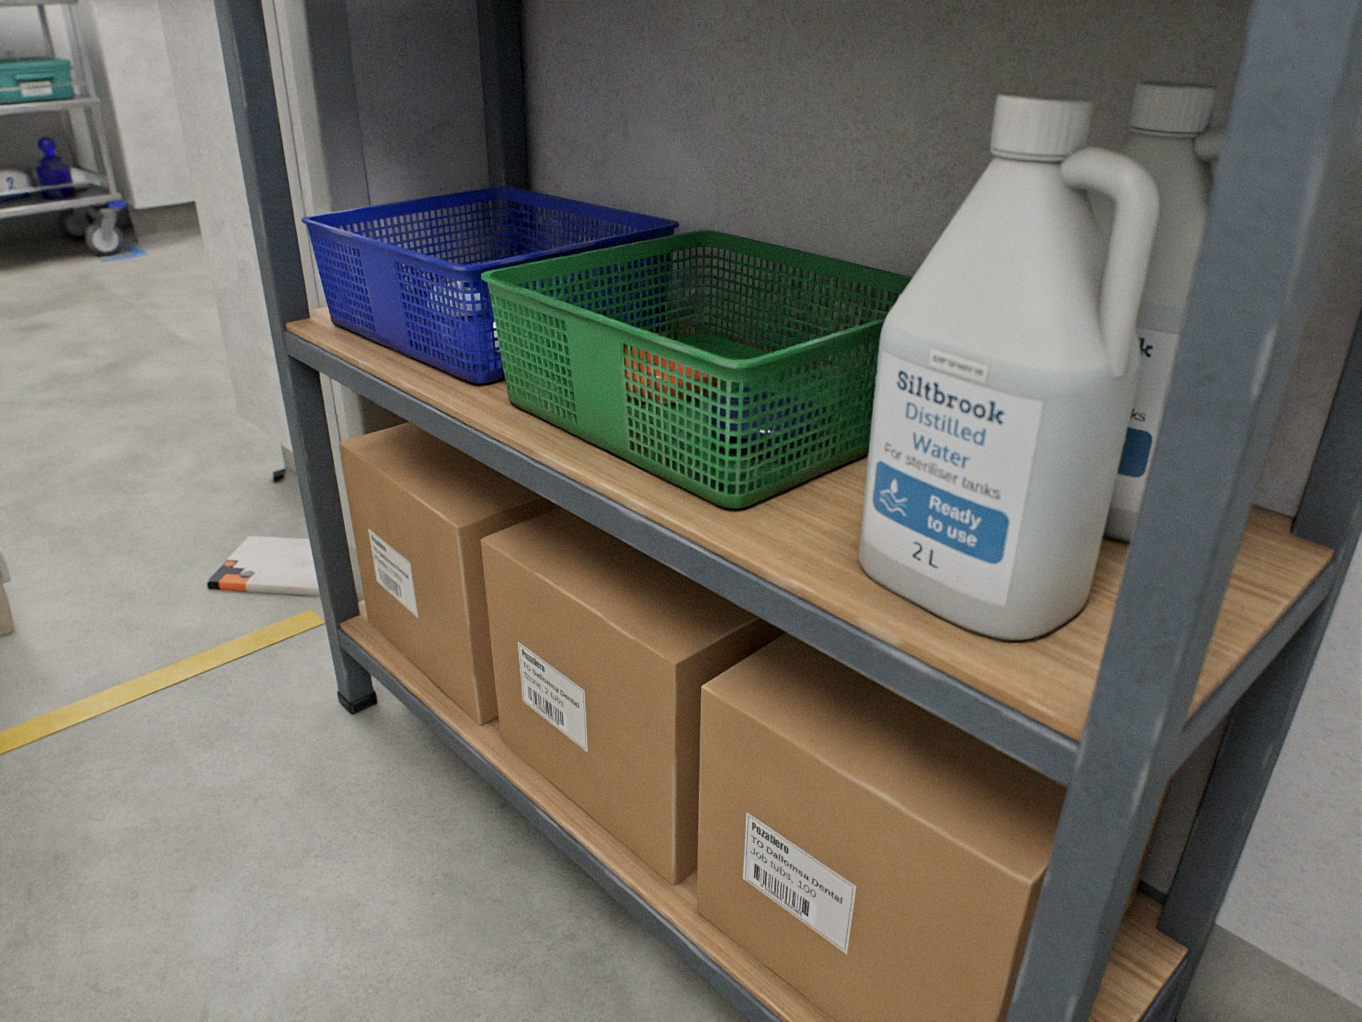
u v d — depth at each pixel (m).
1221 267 0.357
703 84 0.957
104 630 1.447
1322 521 0.628
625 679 0.813
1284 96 0.324
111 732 1.247
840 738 0.679
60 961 0.945
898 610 0.565
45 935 0.971
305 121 1.090
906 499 0.548
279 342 1.060
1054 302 0.465
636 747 0.835
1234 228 0.349
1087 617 0.559
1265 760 0.707
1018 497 0.497
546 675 0.912
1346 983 0.759
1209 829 0.757
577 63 1.079
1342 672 0.692
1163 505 0.402
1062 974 0.523
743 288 1.005
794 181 0.915
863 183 0.861
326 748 1.227
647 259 0.959
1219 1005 0.850
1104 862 0.480
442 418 0.843
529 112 1.167
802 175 0.906
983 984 0.621
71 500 1.818
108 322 2.807
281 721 1.271
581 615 0.832
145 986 0.923
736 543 0.633
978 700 0.510
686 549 0.651
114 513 1.774
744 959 0.800
